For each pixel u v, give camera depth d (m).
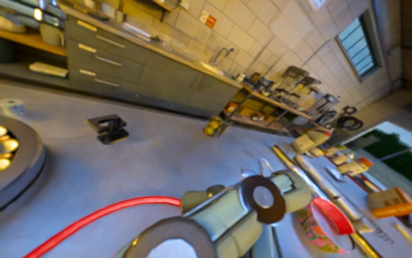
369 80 3.634
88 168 0.243
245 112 2.701
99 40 1.054
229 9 1.567
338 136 5.604
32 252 0.145
